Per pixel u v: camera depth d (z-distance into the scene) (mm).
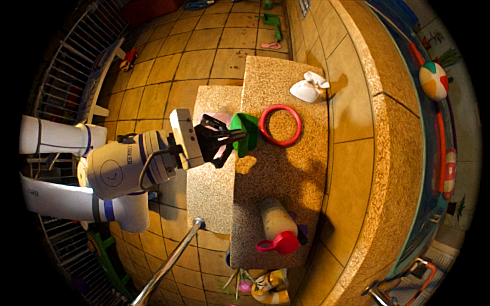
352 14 185
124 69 891
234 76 983
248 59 440
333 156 410
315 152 431
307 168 428
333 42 341
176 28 1004
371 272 156
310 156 430
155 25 1008
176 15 1017
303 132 433
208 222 678
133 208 223
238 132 311
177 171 947
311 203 424
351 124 317
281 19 1027
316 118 436
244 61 991
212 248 926
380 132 193
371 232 170
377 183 192
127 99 960
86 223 474
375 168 218
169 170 195
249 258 411
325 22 348
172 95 969
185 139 167
